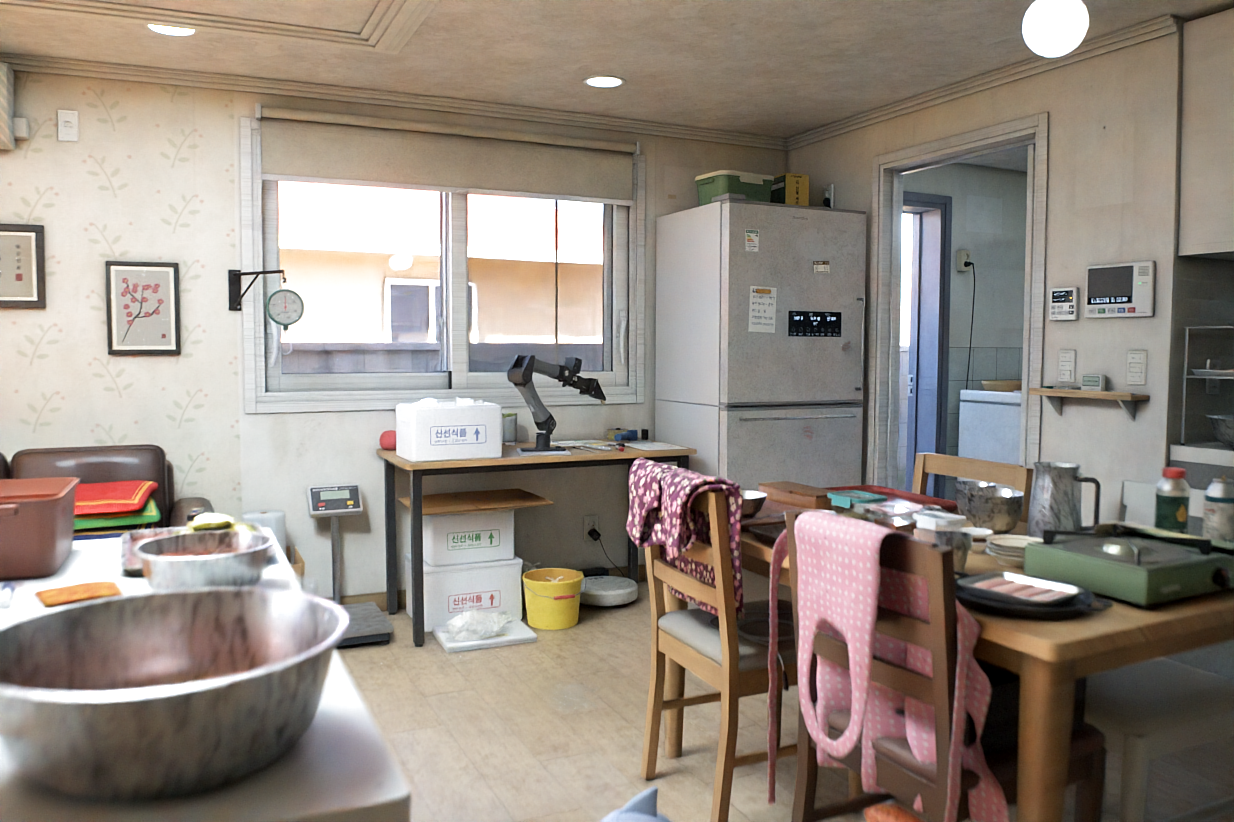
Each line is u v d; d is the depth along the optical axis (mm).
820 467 4370
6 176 3486
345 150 4000
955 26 3183
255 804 907
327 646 985
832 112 4395
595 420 4634
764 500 2510
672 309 4544
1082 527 2104
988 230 5691
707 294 4245
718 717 3020
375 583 4216
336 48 3452
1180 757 2678
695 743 2819
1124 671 2070
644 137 4643
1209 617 1623
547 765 2664
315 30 3226
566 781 2565
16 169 3499
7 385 3538
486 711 3063
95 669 1122
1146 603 1619
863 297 4412
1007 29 3200
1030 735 1531
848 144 4564
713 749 2776
